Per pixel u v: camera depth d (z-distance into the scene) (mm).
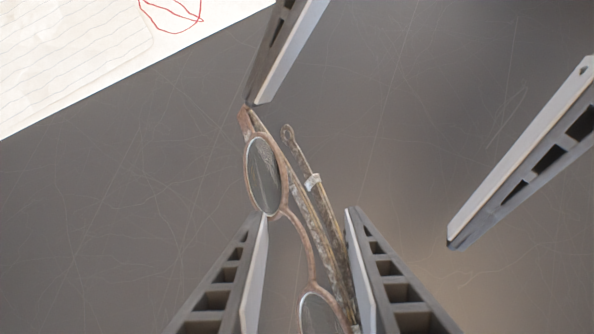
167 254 202
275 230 202
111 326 194
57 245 207
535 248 191
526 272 188
